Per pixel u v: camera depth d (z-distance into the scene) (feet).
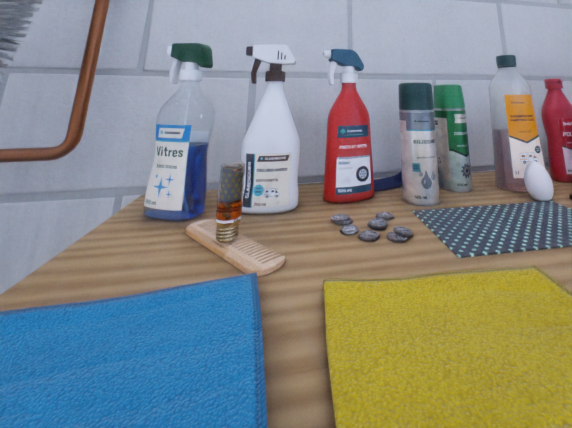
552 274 0.955
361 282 0.854
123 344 0.644
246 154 1.532
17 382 0.559
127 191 1.824
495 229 1.272
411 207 1.549
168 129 1.489
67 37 1.940
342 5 2.444
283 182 1.509
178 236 1.230
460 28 2.653
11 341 0.654
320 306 0.813
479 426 0.475
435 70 2.496
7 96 1.795
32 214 1.695
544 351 0.622
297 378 0.603
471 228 1.283
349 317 0.714
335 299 0.779
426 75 2.471
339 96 1.806
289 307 0.809
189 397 0.524
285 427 0.513
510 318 0.718
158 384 0.551
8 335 0.669
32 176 1.732
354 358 0.601
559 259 1.044
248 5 2.263
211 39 2.142
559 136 2.057
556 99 2.133
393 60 2.429
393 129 2.294
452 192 1.793
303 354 0.660
